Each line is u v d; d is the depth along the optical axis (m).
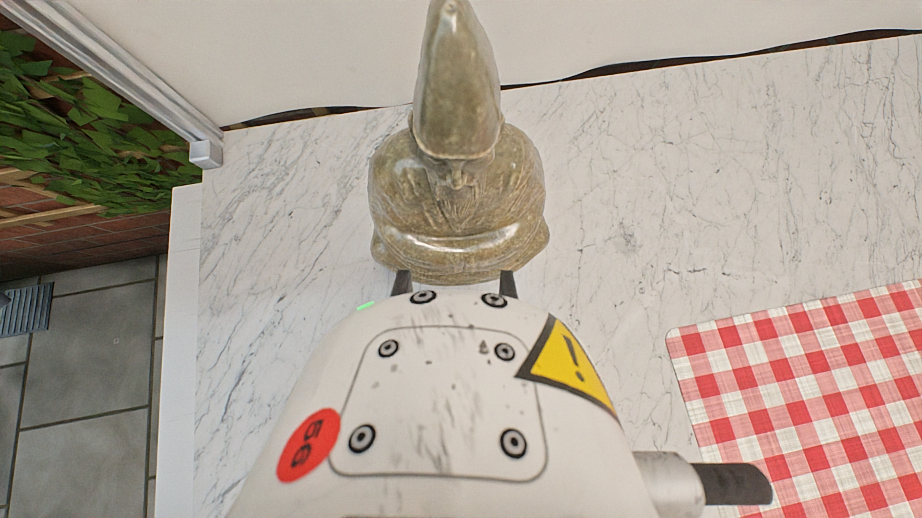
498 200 0.177
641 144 0.297
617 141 0.298
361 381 0.053
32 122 0.496
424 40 0.095
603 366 0.246
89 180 0.658
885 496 0.223
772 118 0.306
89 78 0.452
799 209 0.282
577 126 0.302
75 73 0.448
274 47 0.239
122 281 1.137
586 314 0.256
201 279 0.261
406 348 0.057
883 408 0.238
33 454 0.992
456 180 0.132
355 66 0.257
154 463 0.990
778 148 0.297
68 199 0.705
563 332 0.070
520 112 0.305
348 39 0.233
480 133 0.112
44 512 0.952
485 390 0.050
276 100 0.289
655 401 0.240
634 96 0.311
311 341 0.250
